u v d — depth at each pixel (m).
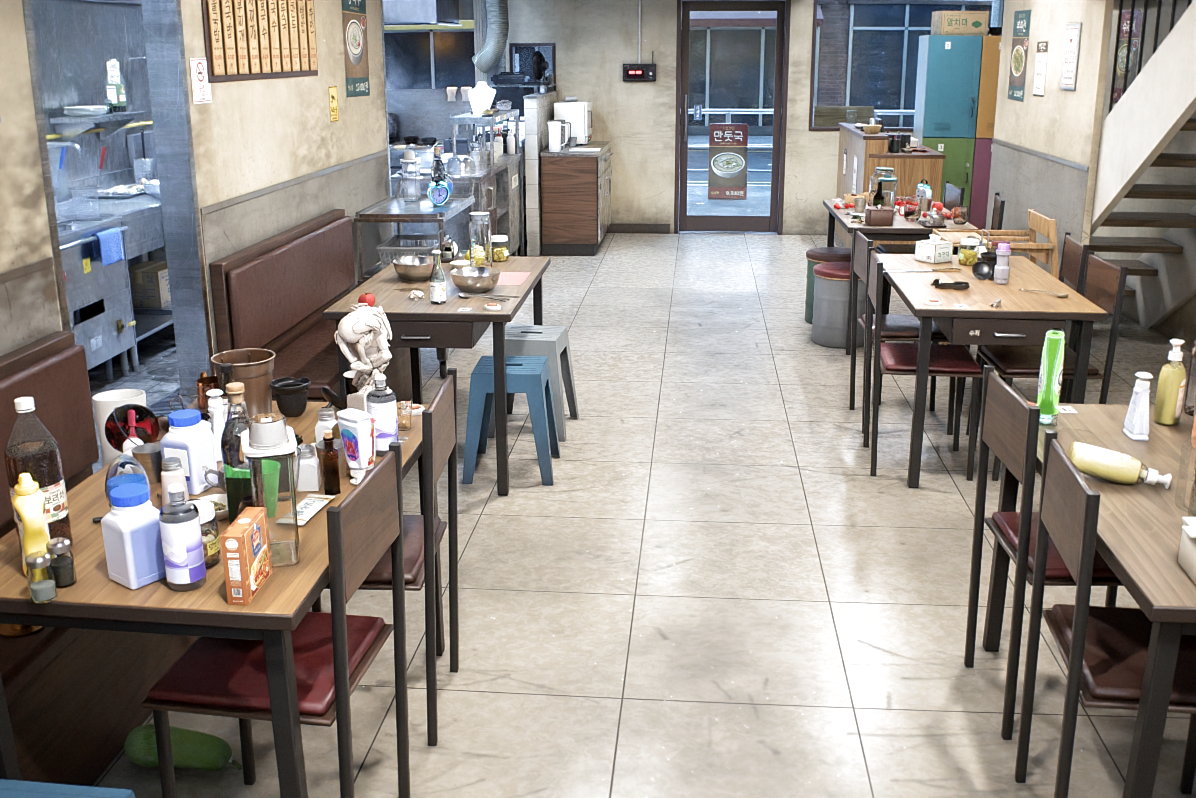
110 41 6.977
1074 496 2.150
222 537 1.909
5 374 2.811
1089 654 2.262
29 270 2.988
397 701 2.489
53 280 3.113
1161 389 2.829
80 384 3.102
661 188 10.484
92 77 6.781
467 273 4.570
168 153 3.952
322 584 2.059
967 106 9.570
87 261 5.490
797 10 9.922
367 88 6.064
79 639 2.546
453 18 10.330
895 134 8.234
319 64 5.291
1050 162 6.026
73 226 5.406
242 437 2.082
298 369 4.419
